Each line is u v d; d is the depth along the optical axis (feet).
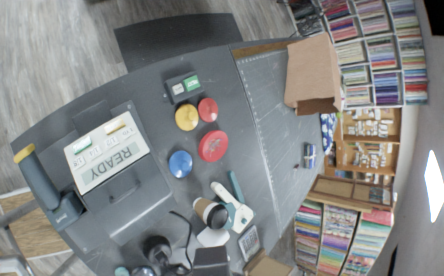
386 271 5.386
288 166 2.473
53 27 2.402
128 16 3.557
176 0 4.324
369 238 4.648
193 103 1.453
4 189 1.822
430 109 2.976
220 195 1.540
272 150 2.169
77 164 0.724
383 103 6.516
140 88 1.183
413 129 5.483
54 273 1.560
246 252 1.886
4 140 1.885
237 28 5.847
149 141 1.228
